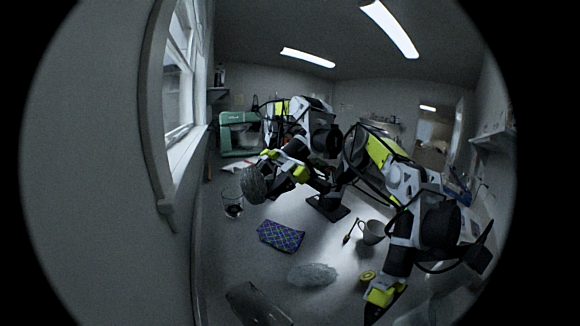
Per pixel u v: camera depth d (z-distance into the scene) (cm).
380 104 249.3
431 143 324.9
